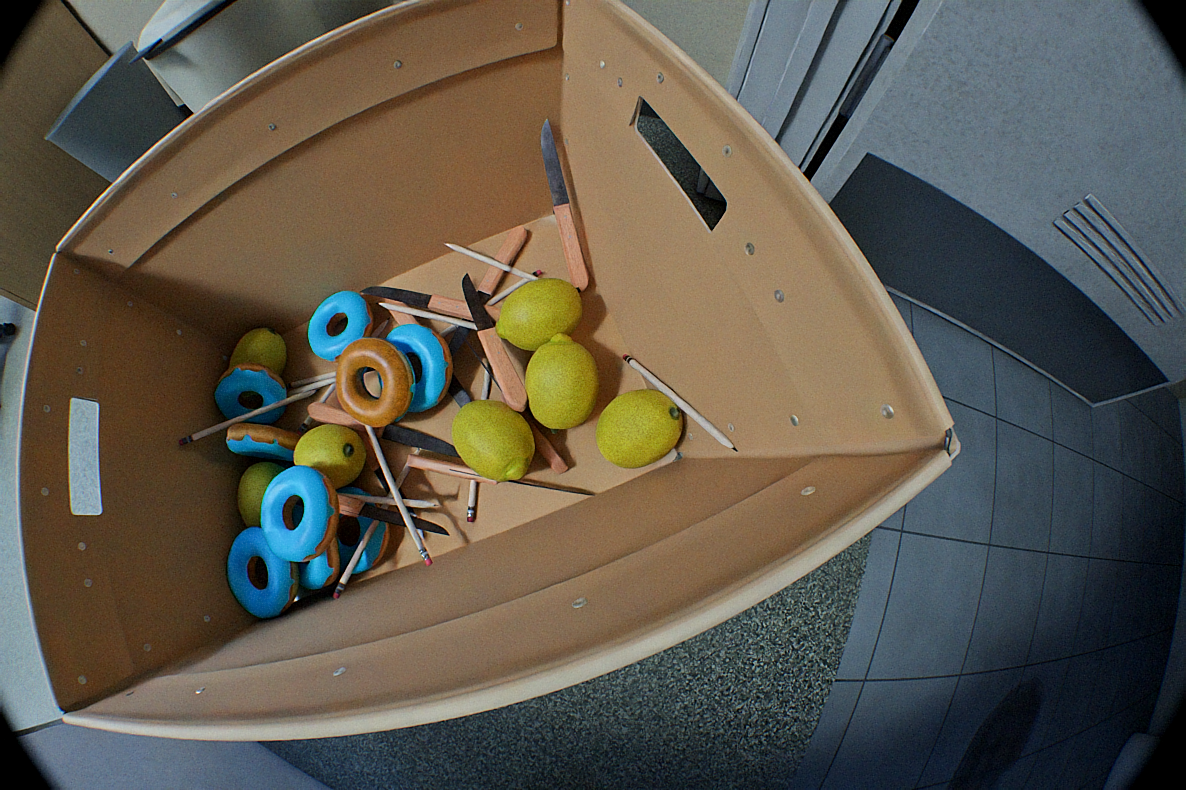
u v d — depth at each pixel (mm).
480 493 403
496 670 113
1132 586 309
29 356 130
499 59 282
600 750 328
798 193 150
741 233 202
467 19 238
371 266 438
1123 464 386
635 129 257
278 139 250
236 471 363
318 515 291
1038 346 385
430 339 387
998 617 342
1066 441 407
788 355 201
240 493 326
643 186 282
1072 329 315
